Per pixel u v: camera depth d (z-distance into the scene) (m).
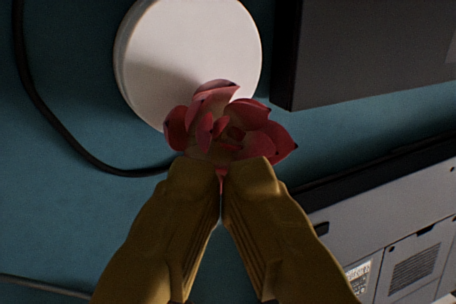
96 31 0.158
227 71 0.176
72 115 0.168
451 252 0.360
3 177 0.165
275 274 0.106
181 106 0.163
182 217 0.113
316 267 0.102
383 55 0.212
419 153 0.293
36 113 0.160
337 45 0.193
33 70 0.153
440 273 0.369
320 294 0.096
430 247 0.335
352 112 0.256
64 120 0.167
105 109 0.173
